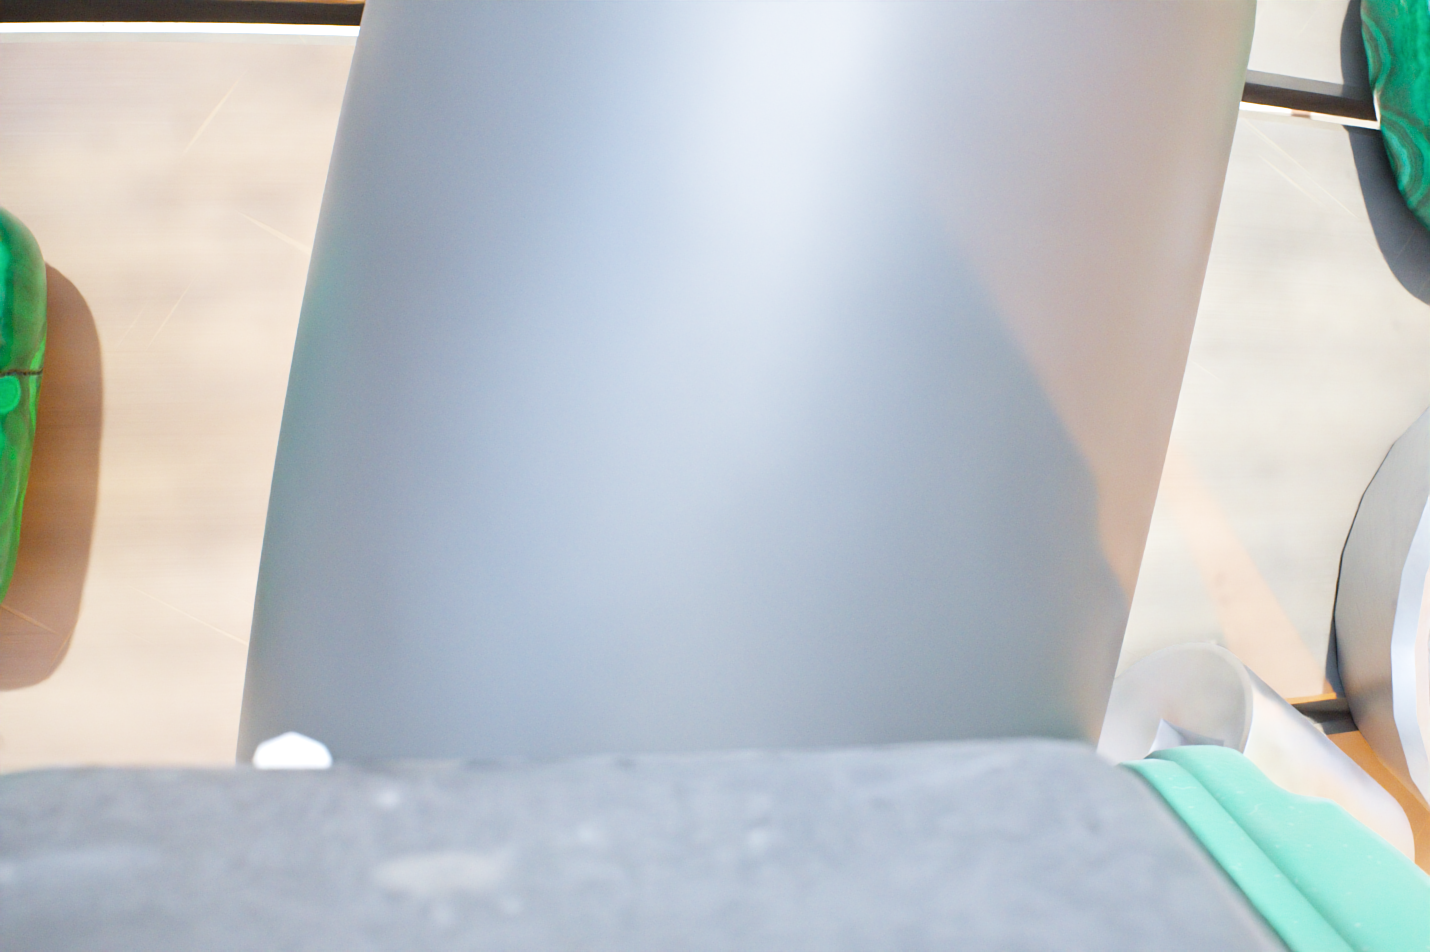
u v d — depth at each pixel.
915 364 0.078
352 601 0.082
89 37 0.162
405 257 0.080
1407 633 0.219
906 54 0.075
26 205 0.162
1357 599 0.237
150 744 0.178
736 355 0.075
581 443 0.076
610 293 0.075
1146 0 0.082
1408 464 0.234
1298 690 0.247
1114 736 0.225
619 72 0.074
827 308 0.076
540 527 0.077
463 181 0.078
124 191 0.166
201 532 0.177
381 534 0.080
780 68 0.074
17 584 0.168
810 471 0.077
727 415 0.076
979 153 0.078
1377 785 0.217
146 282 0.169
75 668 0.172
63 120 0.162
